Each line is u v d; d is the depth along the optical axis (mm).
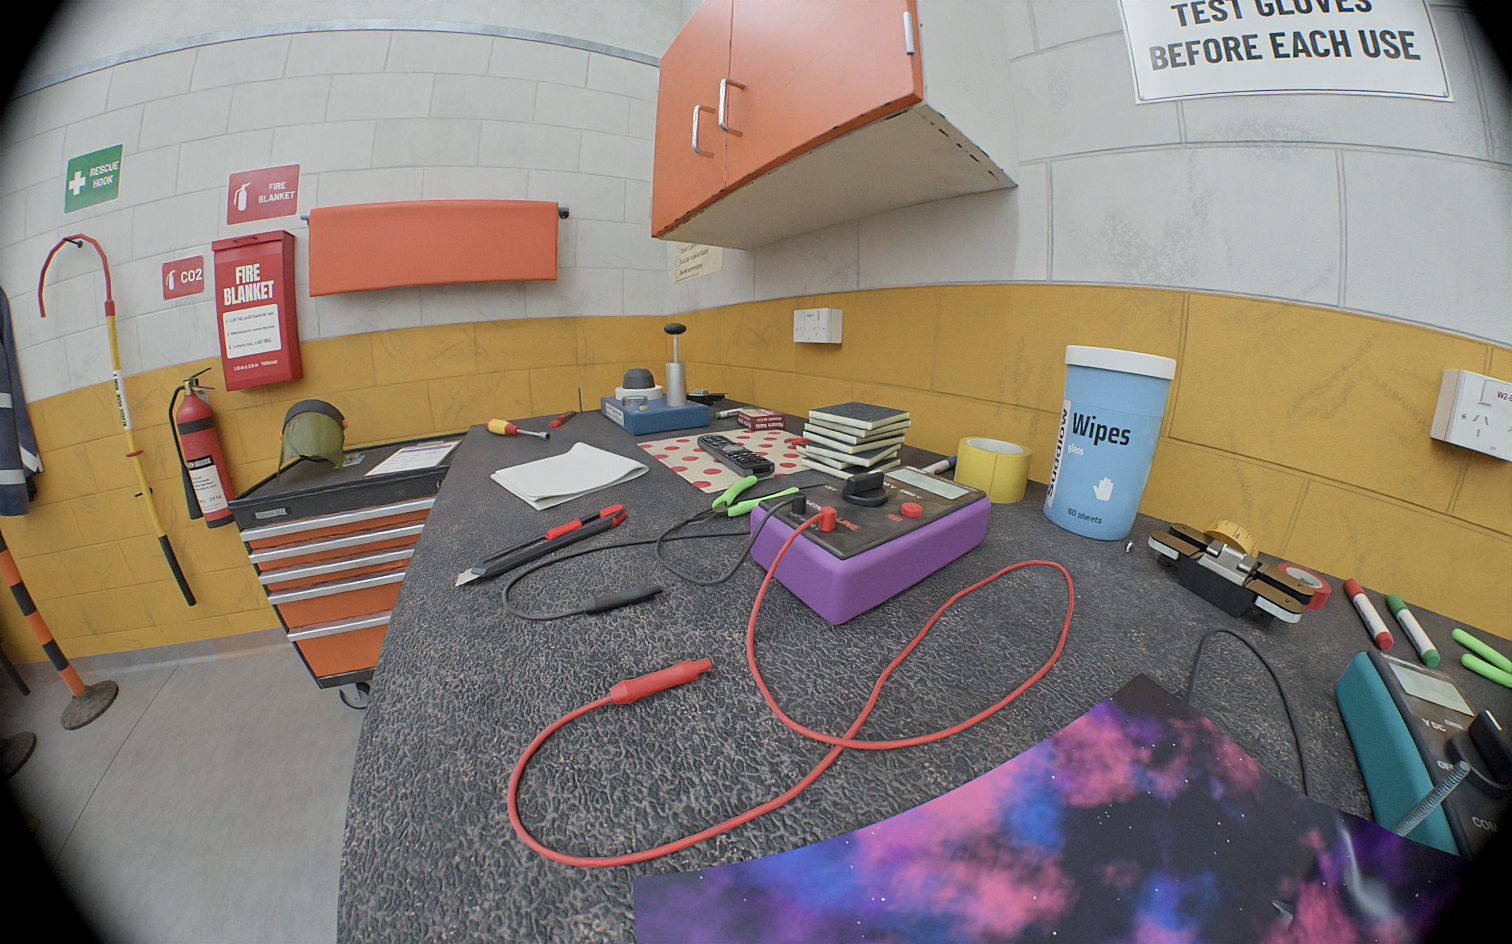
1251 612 179
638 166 1372
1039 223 461
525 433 703
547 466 521
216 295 525
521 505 407
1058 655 195
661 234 891
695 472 536
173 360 482
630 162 1347
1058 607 241
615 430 784
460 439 1138
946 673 196
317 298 810
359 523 718
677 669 190
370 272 853
